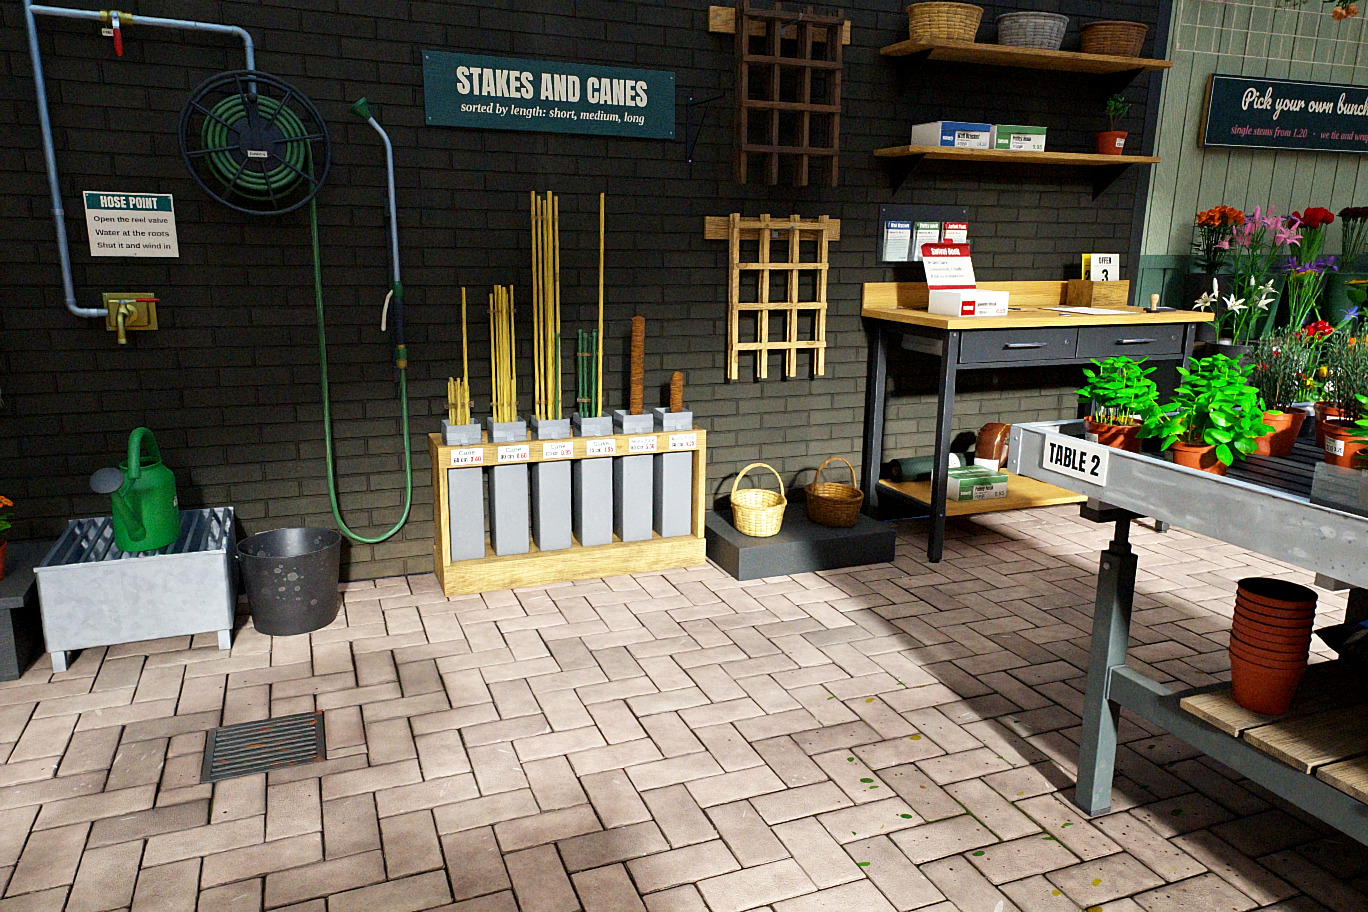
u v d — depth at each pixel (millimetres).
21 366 2837
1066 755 2282
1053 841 1961
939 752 2282
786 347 3655
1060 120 4028
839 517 3574
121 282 2885
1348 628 1974
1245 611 1739
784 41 3503
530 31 3168
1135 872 1875
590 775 2161
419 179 3133
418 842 1922
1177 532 4035
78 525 2969
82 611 2613
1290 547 1488
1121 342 3717
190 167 2718
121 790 2093
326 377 3033
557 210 3195
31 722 2375
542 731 2346
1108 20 4013
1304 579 3508
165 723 2370
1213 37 4204
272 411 3112
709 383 3674
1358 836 1534
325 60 2964
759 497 3662
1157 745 2338
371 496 3285
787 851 1911
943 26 3503
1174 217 4372
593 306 3439
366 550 3317
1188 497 1648
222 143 2740
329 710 2437
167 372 2978
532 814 2019
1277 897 1816
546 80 3211
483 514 3240
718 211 3543
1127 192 4240
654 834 1955
